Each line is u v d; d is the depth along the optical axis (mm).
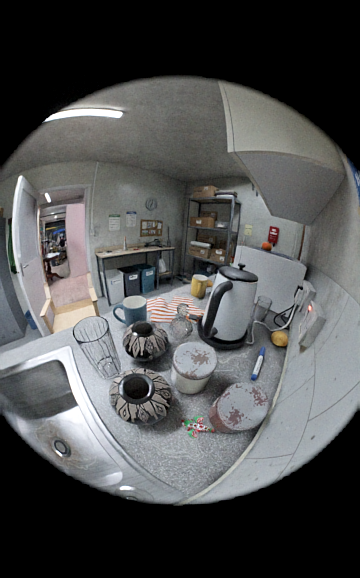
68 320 998
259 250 543
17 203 347
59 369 248
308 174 121
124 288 2295
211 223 2348
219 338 365
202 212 2571
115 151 1046
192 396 233
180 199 2778
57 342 294
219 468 64
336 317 115
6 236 594
